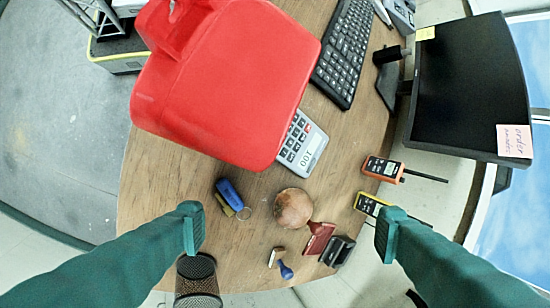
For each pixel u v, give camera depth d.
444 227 0.262
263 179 0.274
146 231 0.075
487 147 0.141
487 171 0.183
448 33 0.226
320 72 0.265
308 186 0.326
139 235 0.066
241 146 0.071
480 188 0.201
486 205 0.168
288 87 0.074
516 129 0.089
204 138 0.064
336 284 0.479
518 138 0.085
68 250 0.401
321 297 0.500
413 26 0.385
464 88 0.194
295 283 0.390
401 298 0.272
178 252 0.097
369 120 0.392
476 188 0.212
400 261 0.079
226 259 0.270
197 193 0.226
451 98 0.224
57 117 0.397
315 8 0.254
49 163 0.393
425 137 0.271
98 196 0.600
